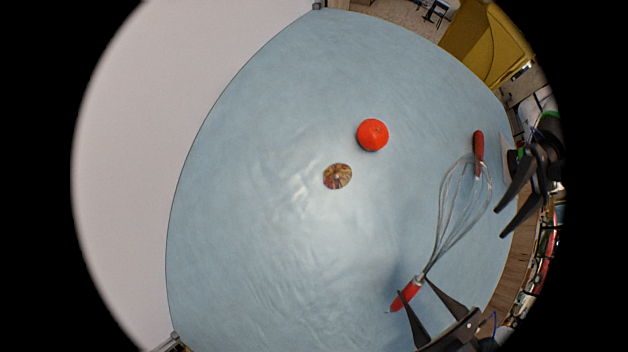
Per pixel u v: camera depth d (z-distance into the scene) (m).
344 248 0.248
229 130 0.294
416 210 0.254
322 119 0.291
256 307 0.225
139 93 0.096
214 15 0.135
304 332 0.211
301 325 0.216
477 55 0.436
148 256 0.173
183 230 0.256
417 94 0.302
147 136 0.153
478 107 0.302
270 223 0.259
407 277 0.230
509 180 0.237
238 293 0.231
